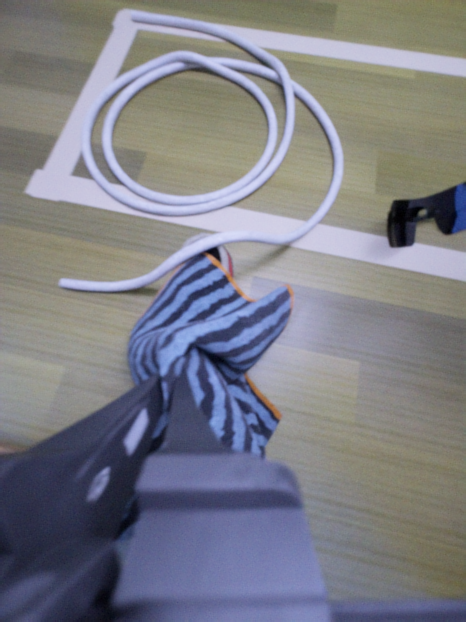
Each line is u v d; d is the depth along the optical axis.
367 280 0.239
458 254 0.246
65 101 0.297
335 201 0.262
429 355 0.220
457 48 0.321
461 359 0.220
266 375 0.216
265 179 0.261
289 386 0.214
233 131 0.286
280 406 0.210
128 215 0.257
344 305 0.232
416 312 0.231
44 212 0.258
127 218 0.256
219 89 0.302
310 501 0.192
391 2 0.345
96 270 0.241
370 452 0.201
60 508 0.058
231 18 0.336
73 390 0.213
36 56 0.317
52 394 0.212
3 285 0.237
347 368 0.218
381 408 0.209
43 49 0.320
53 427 0.205
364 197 0.263
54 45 0.322
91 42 0.324
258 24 0.333
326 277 0.239
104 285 0.228
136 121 0.289
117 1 0.345
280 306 0.147
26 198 0.262
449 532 0.187
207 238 0.184
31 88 0.303
